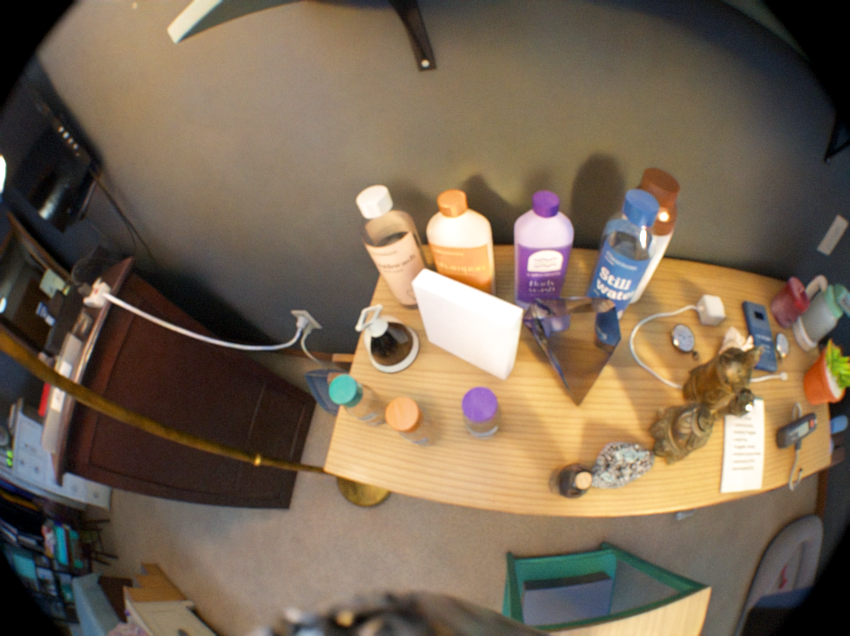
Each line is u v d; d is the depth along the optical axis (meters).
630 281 0.275
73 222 0.654
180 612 0.667
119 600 0.543
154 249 0.776
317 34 0.230
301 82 0.297
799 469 0.133
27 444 0.576
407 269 0.395
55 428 0.267
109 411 0.251
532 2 0.162
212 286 0.952
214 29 0.191
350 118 0.351
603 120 0.267
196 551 1.013
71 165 0.281
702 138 0.211
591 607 0.471
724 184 0.244
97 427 0.379
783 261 0.263
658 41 0.137
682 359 0.321
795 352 0.221
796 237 0.203
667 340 0.342
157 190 0.504
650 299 0.380
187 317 0.673
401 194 0.471
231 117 0.344
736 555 0.418
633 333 0.362
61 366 0.318
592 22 0.158
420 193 0.462
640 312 0.376
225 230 0.633
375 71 0.281
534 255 0.324
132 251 0.818
